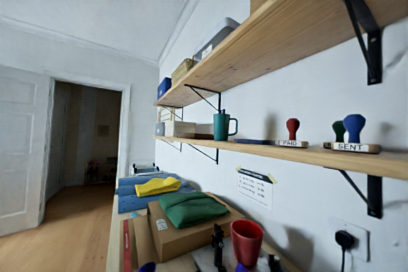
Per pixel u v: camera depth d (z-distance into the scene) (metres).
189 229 0.566
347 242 0.376
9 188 1.731
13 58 1.841
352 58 0.411
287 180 0.551
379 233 0.351
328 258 0.432
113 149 3.770
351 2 0.299
